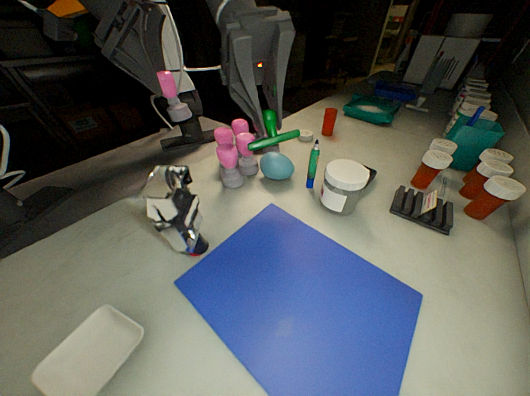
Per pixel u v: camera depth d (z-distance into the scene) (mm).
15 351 196
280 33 206
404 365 195
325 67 4830
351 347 205
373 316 227
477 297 251
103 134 1975
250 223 321
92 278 251
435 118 717
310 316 224
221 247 286
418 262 285
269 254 281
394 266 278
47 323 214
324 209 356
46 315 219
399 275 269
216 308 227
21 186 434
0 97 1436
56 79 1510
